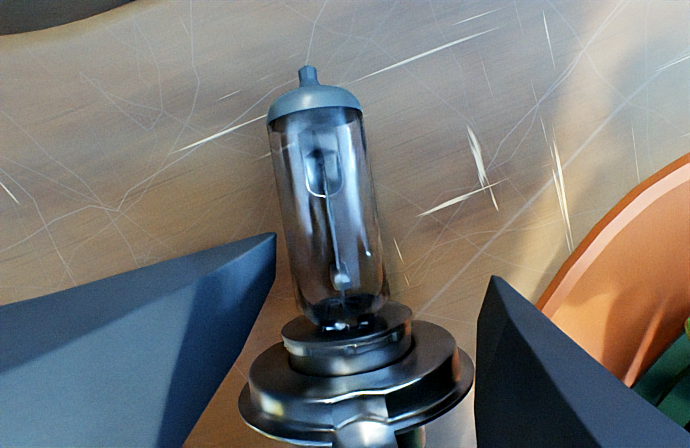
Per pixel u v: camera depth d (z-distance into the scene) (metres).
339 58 0.076
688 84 0.081
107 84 0.074
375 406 0.054
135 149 0.078
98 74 0.073
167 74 0.074
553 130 0.082
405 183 0.084
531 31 0.076
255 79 0.076
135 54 0.073
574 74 0.079
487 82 0.079
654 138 0.084
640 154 0.085
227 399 0.097
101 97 0.075
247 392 0.071
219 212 0.083
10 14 0.322
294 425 0.056
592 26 0.077
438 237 0.088
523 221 0.088
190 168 0.080
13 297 0.086
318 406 0.054
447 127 0.081
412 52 0.076
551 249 0.091
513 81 0.079
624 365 0.095
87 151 0.077
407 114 0.080
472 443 0.107
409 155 0.082
